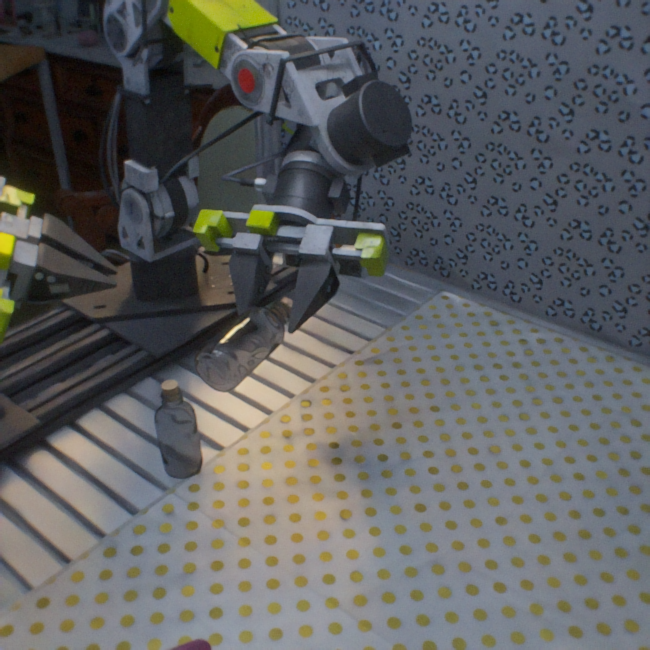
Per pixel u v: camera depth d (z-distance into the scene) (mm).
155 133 783
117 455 740
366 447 742
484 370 854
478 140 904
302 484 697
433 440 751
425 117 938
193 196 852
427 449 739
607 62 767
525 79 832
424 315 957
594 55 773
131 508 679
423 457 729
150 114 767
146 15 679
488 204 934
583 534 646
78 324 917
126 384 819
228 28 629
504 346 896
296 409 793
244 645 553
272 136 1099
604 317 896
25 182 3404
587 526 654
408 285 1035
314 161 614
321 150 602
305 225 604
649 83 750
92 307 904
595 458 728
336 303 984
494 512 668
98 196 2019
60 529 650
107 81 2720
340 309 983
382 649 551
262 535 644
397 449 739
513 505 675
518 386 828
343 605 584
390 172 1012
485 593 593
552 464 721
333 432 761
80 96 2852
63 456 736
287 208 594
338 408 794
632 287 856
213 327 910
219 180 2058
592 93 791
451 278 1022
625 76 762
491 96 868
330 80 618
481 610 580
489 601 587
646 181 794
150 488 693
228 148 1994
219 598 589
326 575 608
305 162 614
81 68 2750
